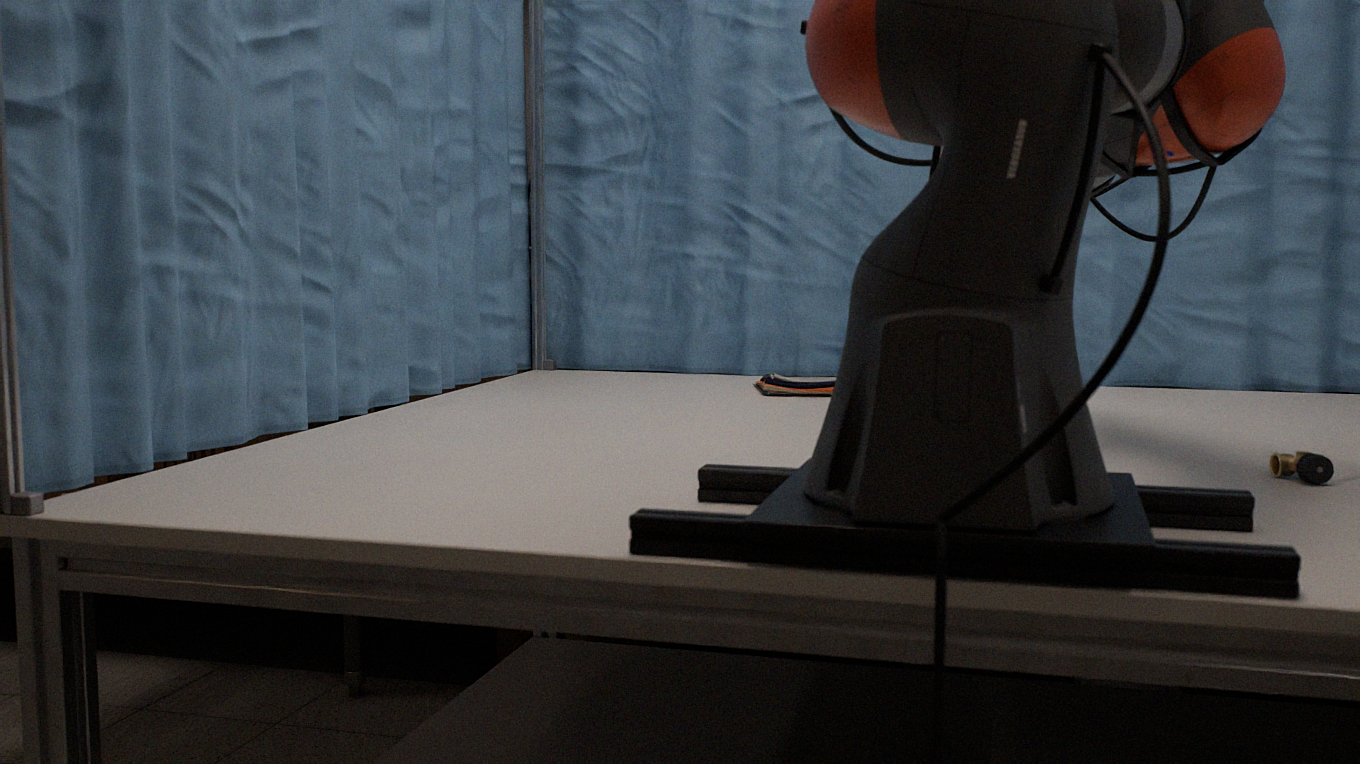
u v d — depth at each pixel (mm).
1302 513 1180
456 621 1069
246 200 1569
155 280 1412
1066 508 970
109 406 1350
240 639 3165
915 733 1944
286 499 1234
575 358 2410
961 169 968
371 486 1297
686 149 2306
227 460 1443
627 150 2348
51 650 1178
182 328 1479
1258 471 1388
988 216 962
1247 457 1474
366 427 1688
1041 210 965
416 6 1954
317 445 1545
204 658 3024
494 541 1068
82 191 1312
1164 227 802
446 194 2071
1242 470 1394
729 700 2080
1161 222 804
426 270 2004
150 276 1408
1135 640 931
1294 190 2065
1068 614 931
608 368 2395
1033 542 922
